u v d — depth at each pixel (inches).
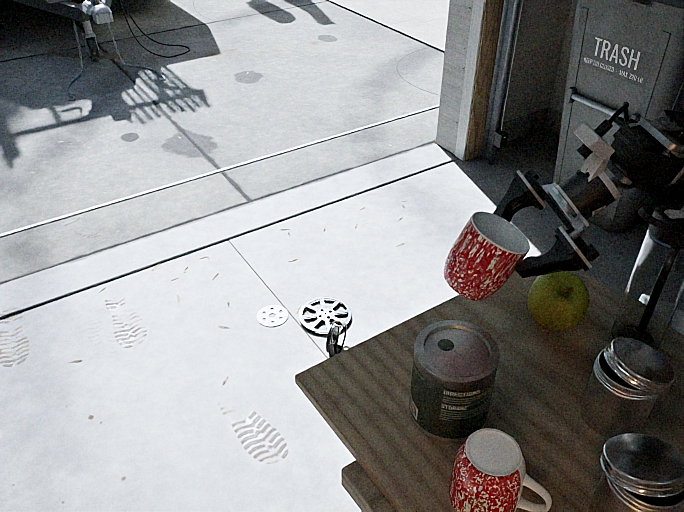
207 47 167.17
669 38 76.59
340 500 61.48
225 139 123.92
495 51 105.39
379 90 142.99
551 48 114.95
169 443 66.94
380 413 34.10
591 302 41.21
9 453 66.09
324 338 79.39
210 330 80.72
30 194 107.86
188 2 201.67
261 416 69.70
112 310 83.93
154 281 88.75
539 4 107.30
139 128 128.19
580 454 31.93
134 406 70.95
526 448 32.25
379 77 149.28
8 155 119.28
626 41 81.73
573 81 91.34
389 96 140.22
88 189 109.04
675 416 33.79
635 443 27.62
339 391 35.36
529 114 121.52
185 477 63.64
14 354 77.58
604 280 88.15
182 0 203.58
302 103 137.53
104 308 84.26
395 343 38.34
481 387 30.26
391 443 32.55
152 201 105.75
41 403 71.40
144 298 85.84
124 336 79.96
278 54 162.45
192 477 63.64
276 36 173.98
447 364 30.67
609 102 87.61
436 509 29.58
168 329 80.92
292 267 91.06
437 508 29.62
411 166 114.66
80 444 66.92
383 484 30.66
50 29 180.54
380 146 121.04
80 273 90.32
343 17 187.54
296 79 148.68
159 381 73.89
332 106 136.14
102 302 85.24
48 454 65.96
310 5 197.90
